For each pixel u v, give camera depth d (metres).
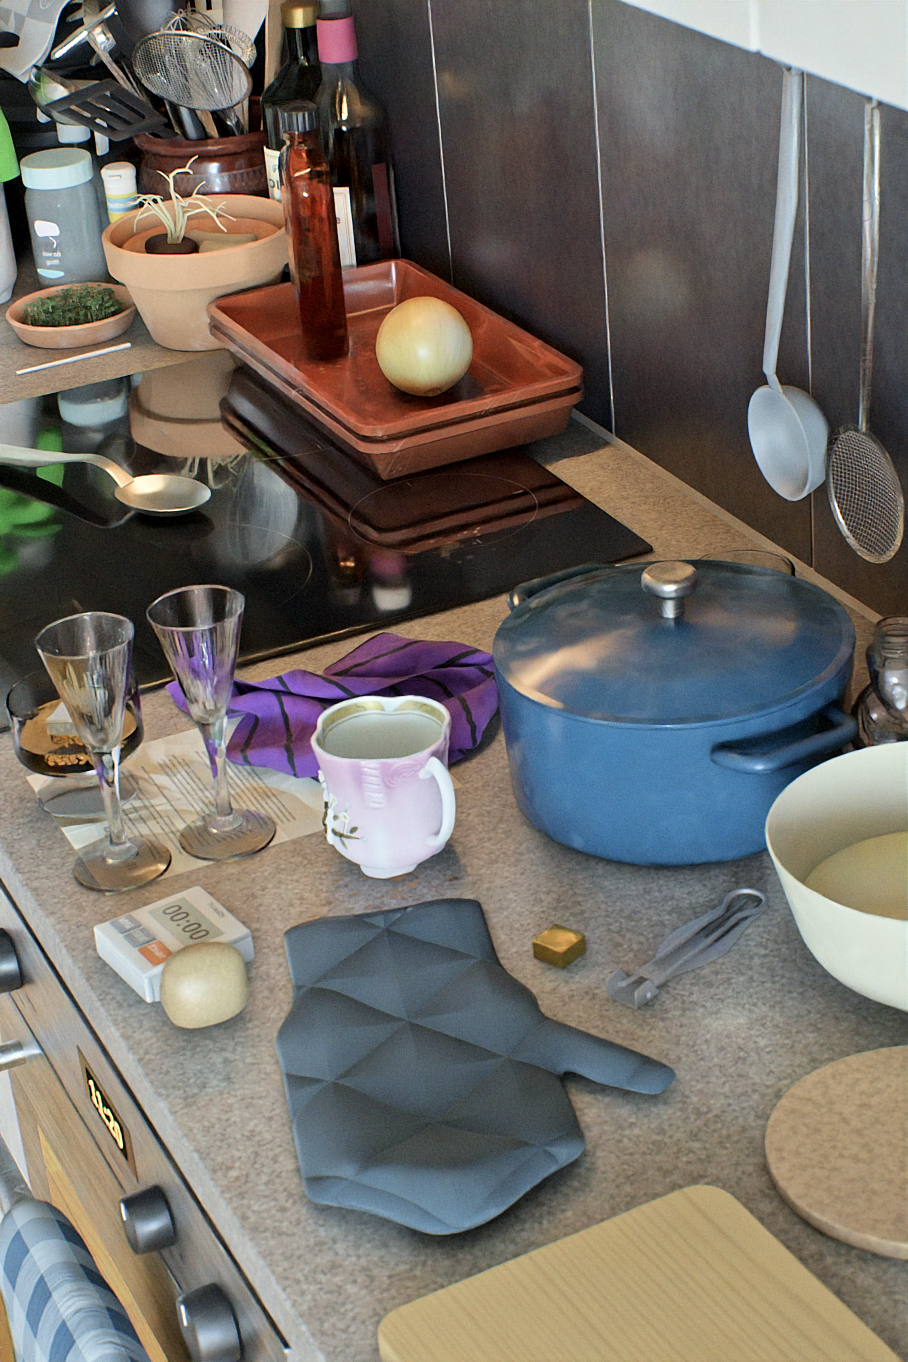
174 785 1.700
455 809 1.646
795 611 1.598
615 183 2.017
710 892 1.540
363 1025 1.433
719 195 1.873
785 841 1.442
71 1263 1.557
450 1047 1.410
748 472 1.945
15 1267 1.583
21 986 1.722
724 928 1.497
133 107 2.395
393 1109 1.365
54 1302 1.531
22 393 2.343
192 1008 1.435
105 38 2.553
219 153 2.474
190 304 2.360
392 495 2.067
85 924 1.563
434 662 1.782
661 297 1.998
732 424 1.948
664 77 1.901
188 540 2.022
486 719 1.719
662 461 2.072
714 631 1.572
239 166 2.489
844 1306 1.199
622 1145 1.339
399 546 1.982
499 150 2.198
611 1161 1.329
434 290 2.334
